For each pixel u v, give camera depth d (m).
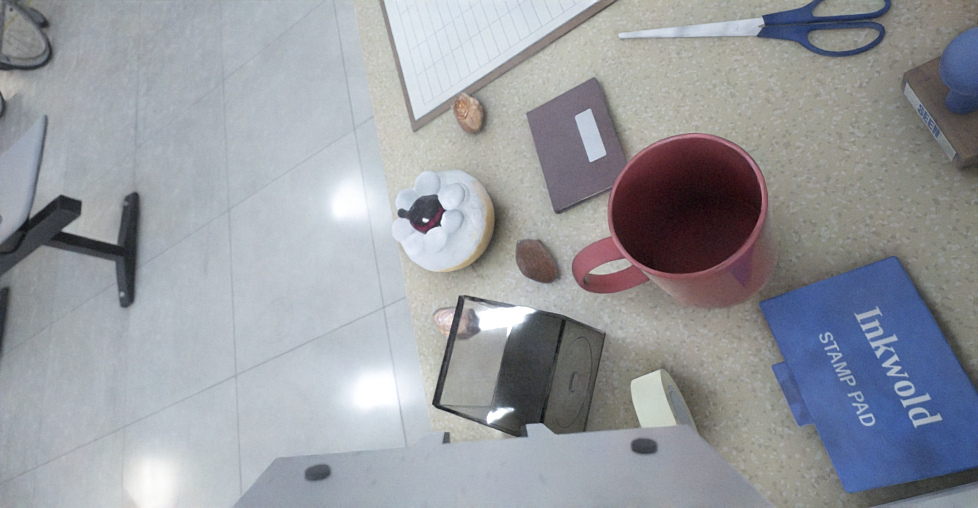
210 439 1.699
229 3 2.339
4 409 2.451
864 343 0.304
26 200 1.759
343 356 1.507
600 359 0.391
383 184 1.596
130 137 2.494
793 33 0.376
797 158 0.358
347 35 1.862
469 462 0.130
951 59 0.268
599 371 0.389
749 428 0.334
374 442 1.381
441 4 0.562
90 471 1.986
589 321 0.402
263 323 1.709
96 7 3.121
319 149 1.785
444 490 0.117
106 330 2.177
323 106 1.831
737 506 0.101
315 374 1.543
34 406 2.318
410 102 0.552
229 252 1.892
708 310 0.363
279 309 1.688
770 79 0.380
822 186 0.347
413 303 0.489
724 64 0.399
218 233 1.954
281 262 1.739
